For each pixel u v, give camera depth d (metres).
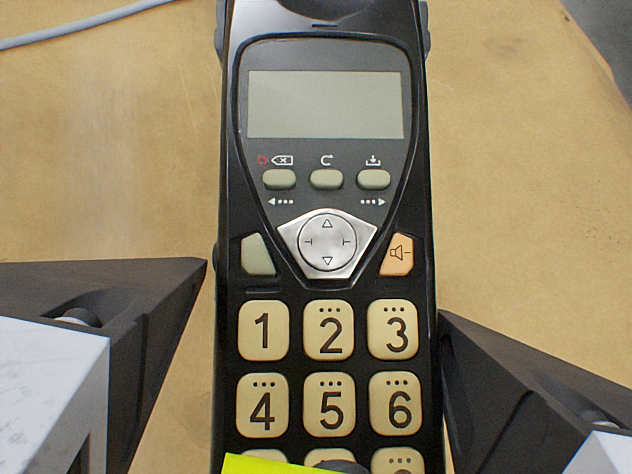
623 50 1.424
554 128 0.262
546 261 0.230
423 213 0.108
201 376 0.210
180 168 0.254
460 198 0.245
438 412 0.099
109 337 0.056
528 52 0.285
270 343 0.099
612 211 0.241
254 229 0.106
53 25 0.300
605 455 0.055
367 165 0.112
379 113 0.115
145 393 0.078
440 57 0.284
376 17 0.119
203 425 0.202
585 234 0.236
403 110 0.115
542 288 0.225
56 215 0.244
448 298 0.223
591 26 1.465
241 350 0.099
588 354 0.212
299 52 0.118
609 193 0.245
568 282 0.226
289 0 0.120
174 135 0.263
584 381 0.084
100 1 0.308
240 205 0.107
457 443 0.093
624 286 0.224
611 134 0.260
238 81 0.116
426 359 0.101
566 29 0.292
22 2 0.309
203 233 0.239
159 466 0.196
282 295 0.103
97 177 0.253
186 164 0.255
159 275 0.091
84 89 0.278
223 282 0.104
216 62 0.285
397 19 0.119
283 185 0.108
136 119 0.268
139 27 0.297
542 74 0.278
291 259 0.106
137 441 0.080
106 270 0.086
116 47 0.291
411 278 0.106
